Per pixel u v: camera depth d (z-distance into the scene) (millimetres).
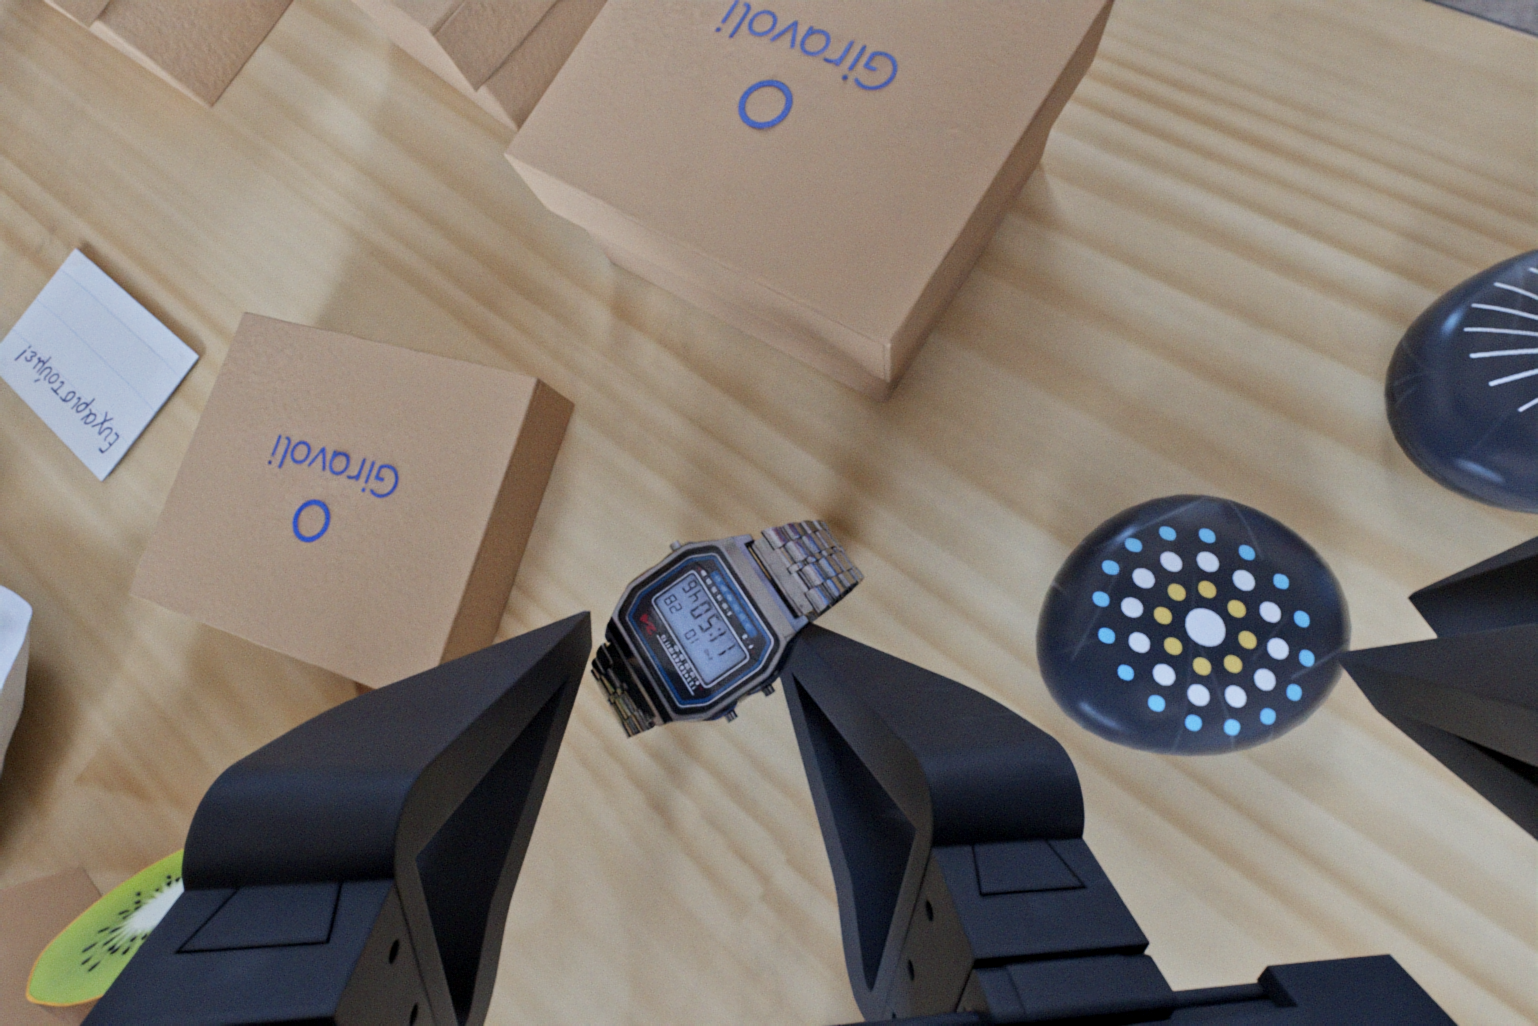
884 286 123
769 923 151
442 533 163
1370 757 134
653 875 158
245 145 230
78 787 196
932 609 156
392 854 62
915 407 166
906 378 168
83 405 223
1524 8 916
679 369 181
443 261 204
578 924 159
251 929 57
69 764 198
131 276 230
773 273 128
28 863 194
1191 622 124
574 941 159
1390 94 157
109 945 139
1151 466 152
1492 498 128
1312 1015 59
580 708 169
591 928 159
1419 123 154
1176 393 154
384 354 177
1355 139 157
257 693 189
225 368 187
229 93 237
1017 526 156
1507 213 147
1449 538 138
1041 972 60
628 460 179
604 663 127
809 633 124
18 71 264
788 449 171
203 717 191
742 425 174
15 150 255
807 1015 146
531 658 103
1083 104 172
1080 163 169
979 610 154
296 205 220
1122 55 172
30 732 203
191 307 222
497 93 193
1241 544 126
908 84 130
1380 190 153
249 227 223
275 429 180
